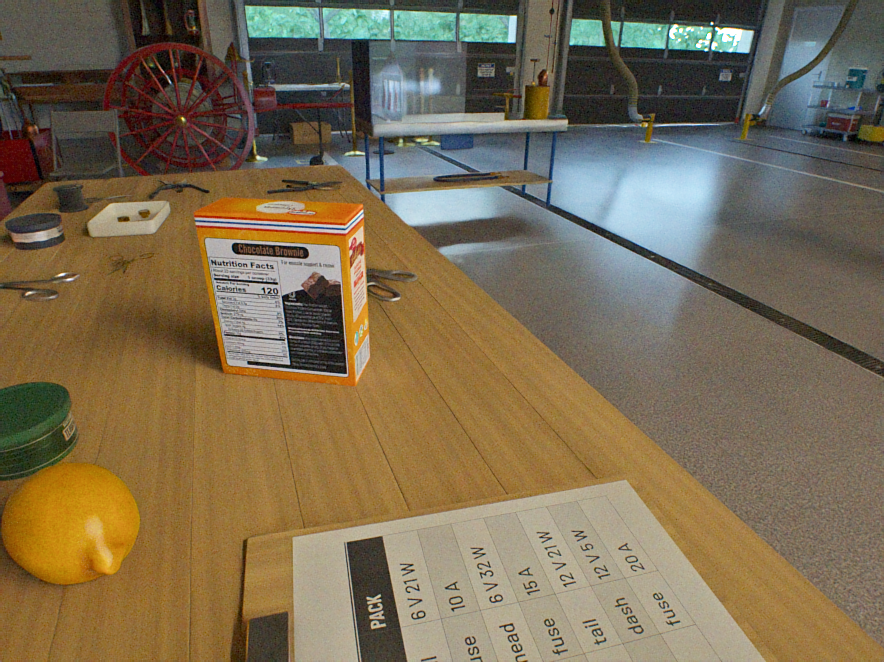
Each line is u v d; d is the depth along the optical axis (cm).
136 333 68.0
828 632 33.7
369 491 44.5
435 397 56.7
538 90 437.2
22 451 43.9
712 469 174.8
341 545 39.0
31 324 69.7
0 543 38.7
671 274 330.3
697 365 233.8
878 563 141.6
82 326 69.5
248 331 57.0
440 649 32.2
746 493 165.2
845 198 528.3
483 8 839.1
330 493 44.2
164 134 477.0
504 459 48.3
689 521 42.0
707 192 533.2
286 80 785.6
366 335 60.8
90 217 114.1
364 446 49.5
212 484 44.8
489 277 320.2
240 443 49.5
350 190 138.2
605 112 992.0
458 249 364.0
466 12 832.1
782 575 37.6
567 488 44.6
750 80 1068.8
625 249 370.7
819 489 166.8
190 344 65.8
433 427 52.2
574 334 257.6
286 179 148.9
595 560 38.2
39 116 702.7
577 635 33.1
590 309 283.0
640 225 423.6
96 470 36.9
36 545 32.4
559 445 50.1
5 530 33.6
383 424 52.5
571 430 52.1
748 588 36.6
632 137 878.2
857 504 161.1
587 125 990.3
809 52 1005.0
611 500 43.4
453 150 723.4
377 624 33.6
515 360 63.7
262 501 43.2
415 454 48.7
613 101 988.0
